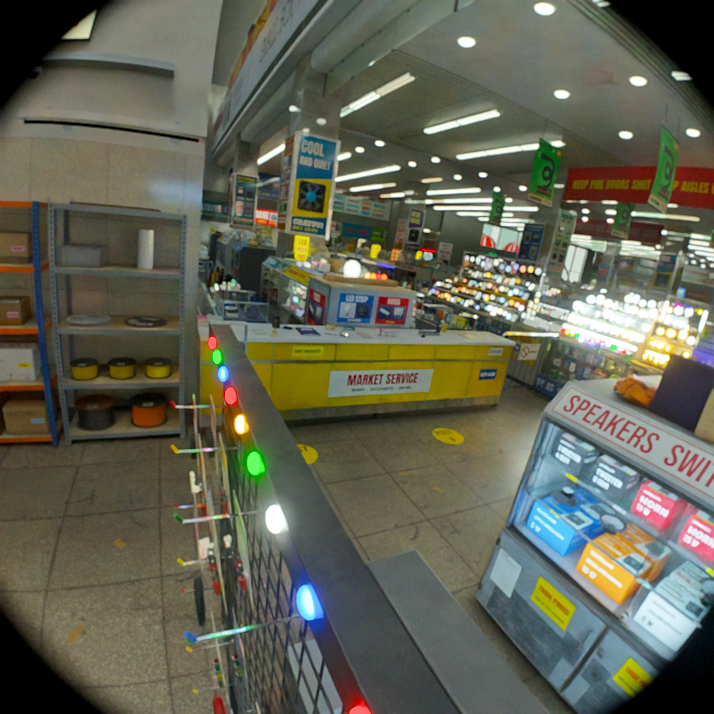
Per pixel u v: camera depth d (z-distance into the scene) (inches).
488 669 7.83
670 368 54.49
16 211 101.16
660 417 55.53
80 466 105.12
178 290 130.78
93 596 67.96
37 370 107.06
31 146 96.97
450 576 89.00
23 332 97.75
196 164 119.79
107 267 107.18
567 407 64.38
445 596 9.77
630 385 59.85
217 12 105.44
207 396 128.82
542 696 61.05
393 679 7.44
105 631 61.69
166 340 134.54
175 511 96.03
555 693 61.54
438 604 9.50
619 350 192.23
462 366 176.44
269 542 20.35
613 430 56.91
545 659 62.83
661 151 196.40
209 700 54.60
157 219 120.40
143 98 106.33
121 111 105.00
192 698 54.25
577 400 63.99
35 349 105.30
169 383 121.27
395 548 95.88
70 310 116.92
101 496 95.51
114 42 96.44
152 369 121.17
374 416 168.39
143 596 70.93
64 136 100.39
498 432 171.50
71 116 81.75
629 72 170.90
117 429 120.70
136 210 101.10
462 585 86.66
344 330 157.51
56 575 69.93
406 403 169.00
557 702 59.61
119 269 106.18
